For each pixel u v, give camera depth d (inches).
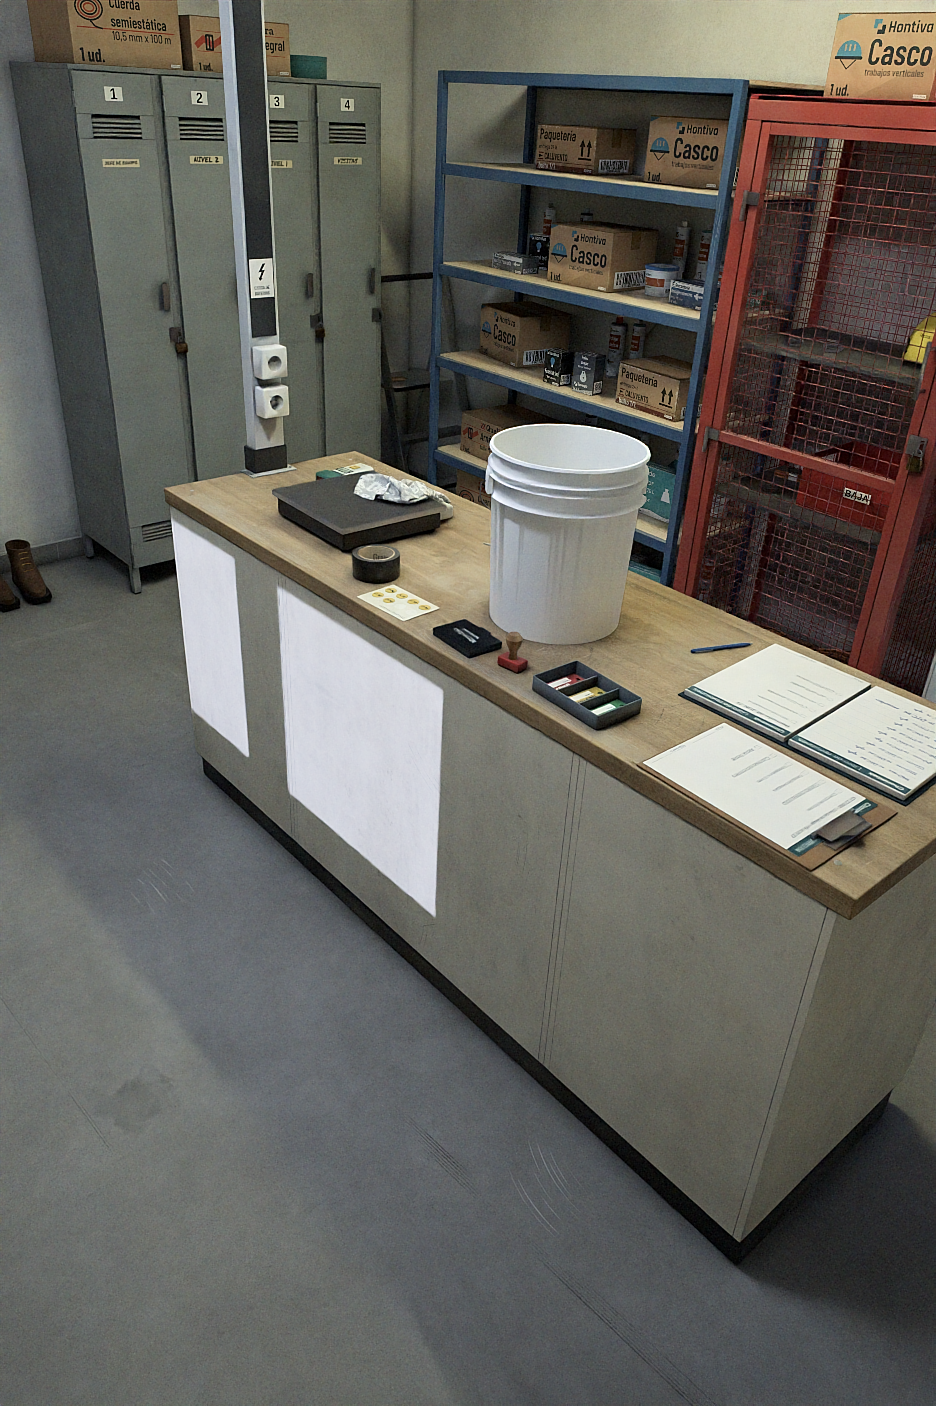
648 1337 69.39
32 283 155.58
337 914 103.61
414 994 94.88
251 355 104.54
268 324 104.25
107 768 123.63
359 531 92.80
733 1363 68.21
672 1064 71.38
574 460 83.06
